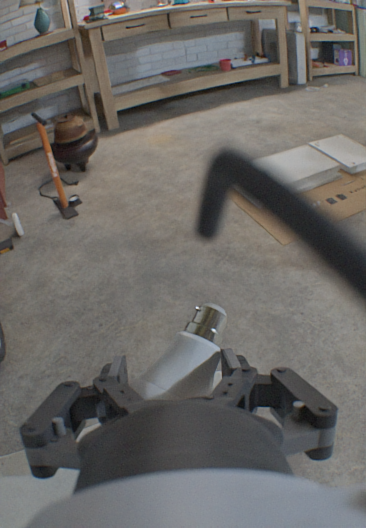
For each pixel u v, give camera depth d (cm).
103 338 135.5
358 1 339.1
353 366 112.2
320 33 321.4
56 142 224.4
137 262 164.8
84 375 124.1
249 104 300.0
